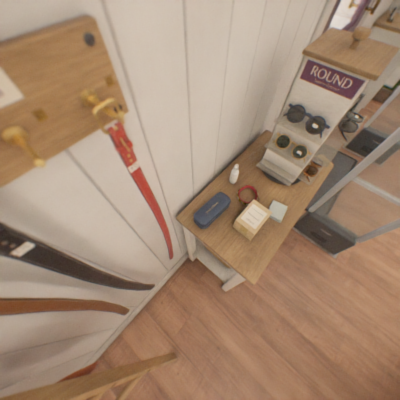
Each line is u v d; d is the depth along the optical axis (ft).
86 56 0.777
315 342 4.061
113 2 0.796
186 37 1.166
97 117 0.818
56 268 1.169
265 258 2.335
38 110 0.759
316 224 4.627
